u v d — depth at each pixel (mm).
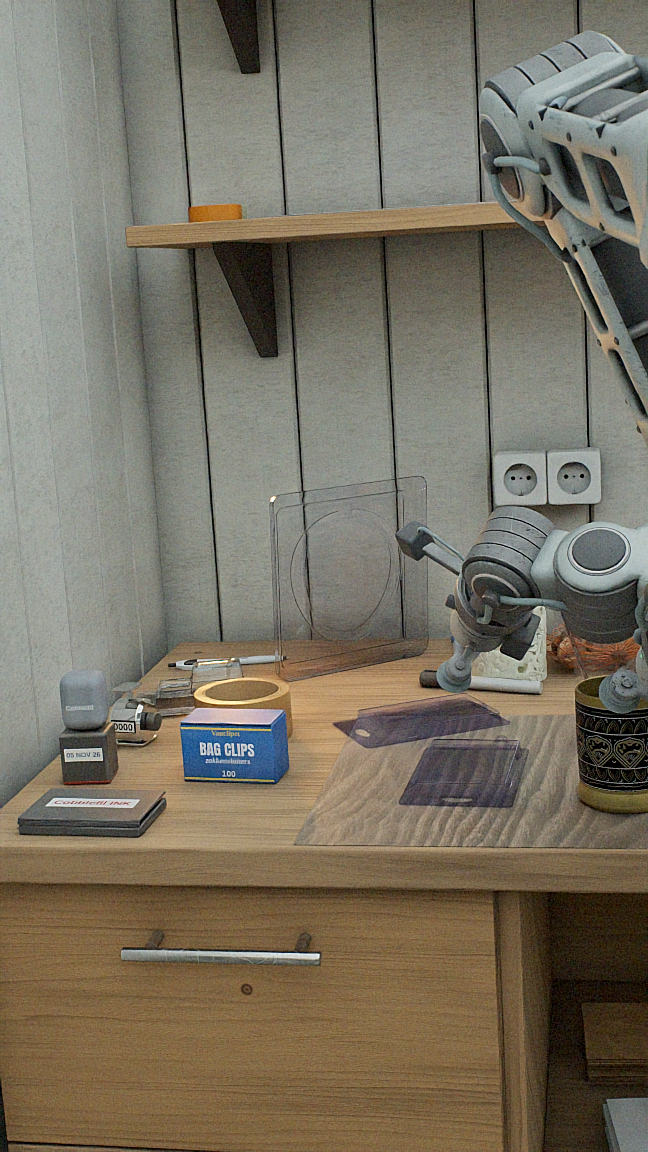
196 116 1824
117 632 1758
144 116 1835
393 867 1202
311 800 1323
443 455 1855
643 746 1229
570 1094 1655
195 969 1279
